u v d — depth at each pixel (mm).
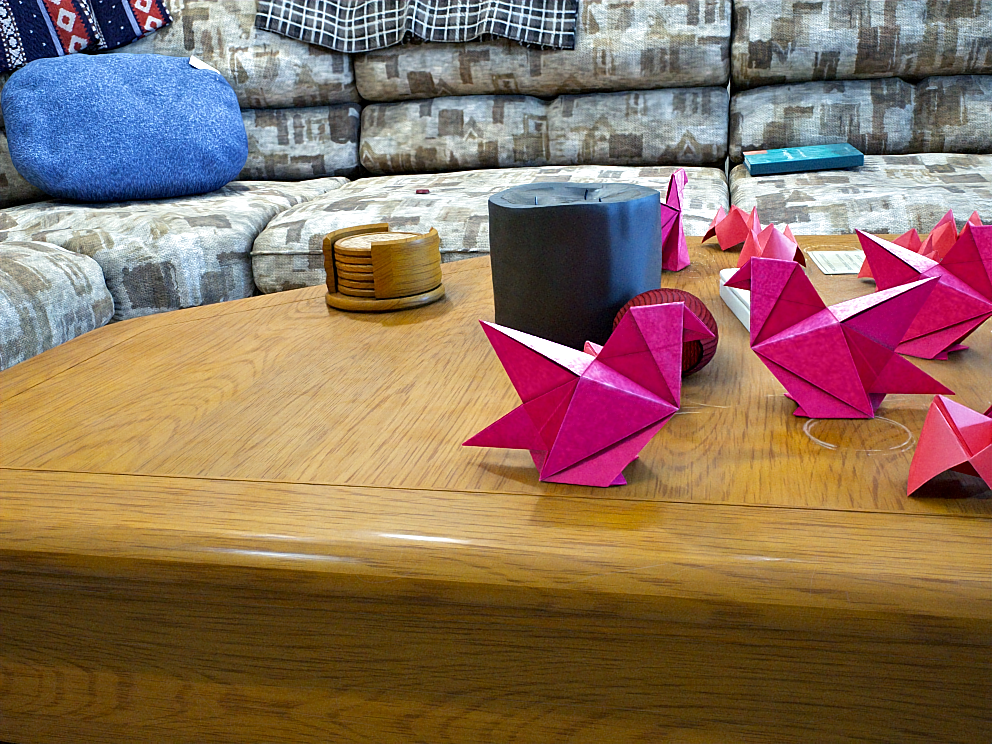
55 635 590
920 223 1575
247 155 2198
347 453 616
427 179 2242
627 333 539
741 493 533
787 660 487
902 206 1611
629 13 2181
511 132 2299
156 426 680
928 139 2105
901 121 2113
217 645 565
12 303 1454
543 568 476
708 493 535
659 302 713
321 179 2337
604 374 545
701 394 688
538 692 526
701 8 2149
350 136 2398
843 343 619
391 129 2369
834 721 493
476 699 537
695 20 2157
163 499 563
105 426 685
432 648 532
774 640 477
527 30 2219
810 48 2101
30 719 618
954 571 446
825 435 605
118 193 2039
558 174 2138
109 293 1706
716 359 763
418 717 550
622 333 540
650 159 2252
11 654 603
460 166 2347
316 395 727
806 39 2098
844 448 585
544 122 2304
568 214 766
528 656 520
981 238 707
